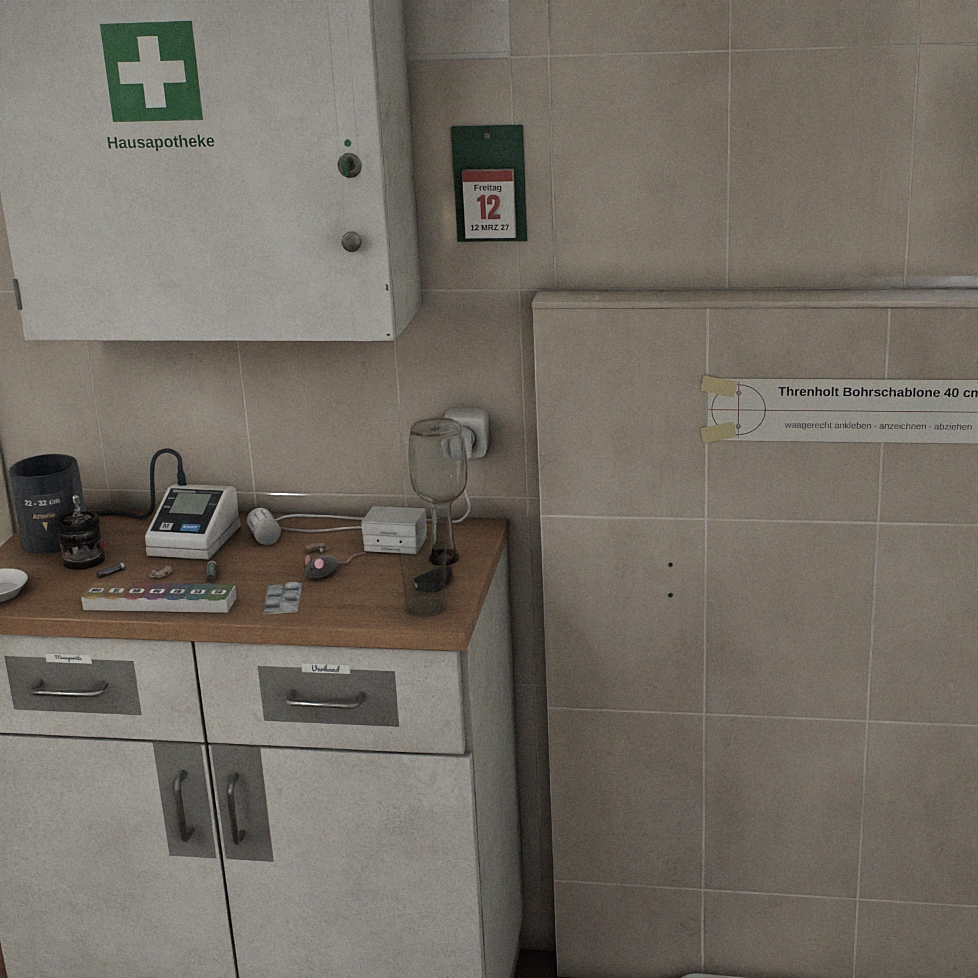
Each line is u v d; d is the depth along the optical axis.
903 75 2.096
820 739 2.426
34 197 2.159
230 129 2.075
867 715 2.397
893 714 2.389
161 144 2.099
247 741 2.219
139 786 2.281
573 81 2.171
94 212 2.152
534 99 2.189
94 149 2.117
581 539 2.362
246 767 2.236
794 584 2.333
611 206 2.229
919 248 2.181
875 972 2.577
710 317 2.196
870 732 2.407
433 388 2.382
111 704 2.233
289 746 2.219
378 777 2.205
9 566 2.356
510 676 2.518
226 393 2.442
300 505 2.497
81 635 2.182
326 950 2.342
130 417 2.486
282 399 2.431
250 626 2.132
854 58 2.098
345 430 2.433
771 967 2.607
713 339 2.208
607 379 2.257
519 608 2.504
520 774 2.625
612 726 2.479
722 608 2.367
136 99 2.080
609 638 2.419
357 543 2.375
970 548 2.265
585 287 2.281
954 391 2.178
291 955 2.357
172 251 2.156
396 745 2.180
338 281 2.133
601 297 2.236
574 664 2.447
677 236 2.230
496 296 2.309
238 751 2.228
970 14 2.053
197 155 2.097
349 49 2.009
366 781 2.211
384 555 2.329
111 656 2.201
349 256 2.117
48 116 2.110
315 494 2.486
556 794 2.545
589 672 2.448
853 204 2.172
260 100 2.054
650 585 2.372
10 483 2.570
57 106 2.103
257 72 2.040
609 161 2.205
